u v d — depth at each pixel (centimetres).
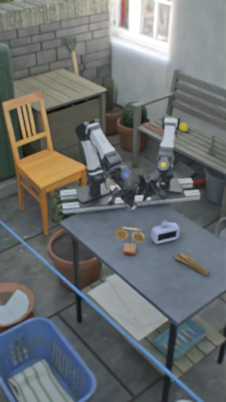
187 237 229.1
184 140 384.8
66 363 257.9
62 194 252.6
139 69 455.8
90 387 221.3
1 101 350.4
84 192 253.2
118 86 491.9
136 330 246.8
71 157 418.9
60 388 243.8
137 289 200.7
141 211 246.8
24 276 313.9
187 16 384.9
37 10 405.2
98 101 409.0
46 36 423.0
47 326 248.9
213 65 382.5
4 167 381.6
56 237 304.3
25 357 261.1
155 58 432.7
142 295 199.2
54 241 302.1
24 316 269.9
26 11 399.0
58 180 330.0
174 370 227.1
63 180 335.6
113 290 270.4
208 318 284.3
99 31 458.0
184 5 383.1
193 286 201.7
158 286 201.7
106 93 460.2
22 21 400.5
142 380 249.2
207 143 380.6
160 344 239.4
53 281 310.1
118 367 255.8
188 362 230.9
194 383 247.8
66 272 289.4
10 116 361.6
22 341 270.0
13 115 364.1
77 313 276.7
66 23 430.1
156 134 393.7
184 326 249.0
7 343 244.0
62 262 282.3
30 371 245.2
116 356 261.7
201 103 394.5
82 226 236.1
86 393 228.1
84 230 233.5
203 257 217.1
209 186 378.4
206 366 256.5
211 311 288.9
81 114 403.3
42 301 295.5
